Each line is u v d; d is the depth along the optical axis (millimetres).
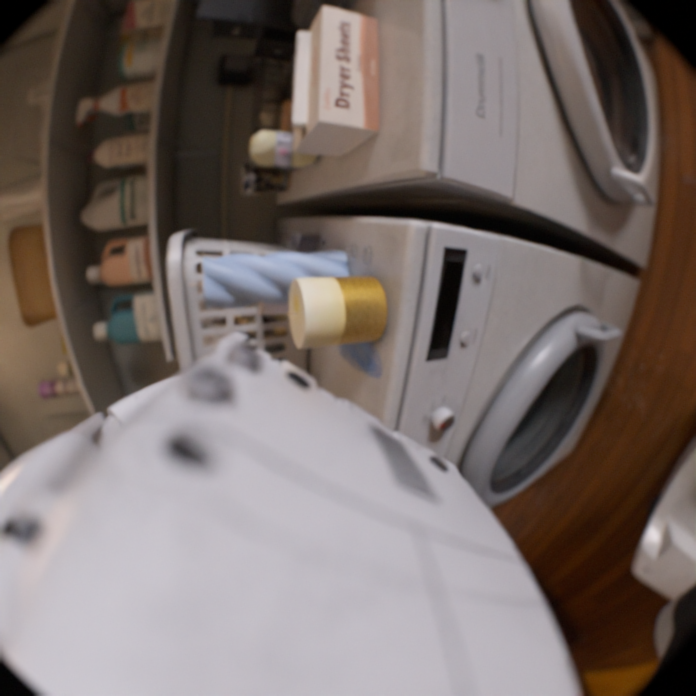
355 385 409
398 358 306
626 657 361
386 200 491
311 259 365
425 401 348
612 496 692
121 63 402
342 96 235
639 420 625
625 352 677
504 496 561
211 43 609
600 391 737
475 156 222
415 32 163
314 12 235
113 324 752
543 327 415
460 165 221
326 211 1079
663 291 520
